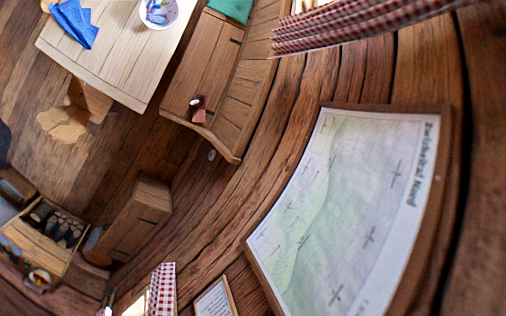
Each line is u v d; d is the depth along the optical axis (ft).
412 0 0.563
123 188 3.979
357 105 0.928
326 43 1.546
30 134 4.439
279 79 2.591
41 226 2.254
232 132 2.807
